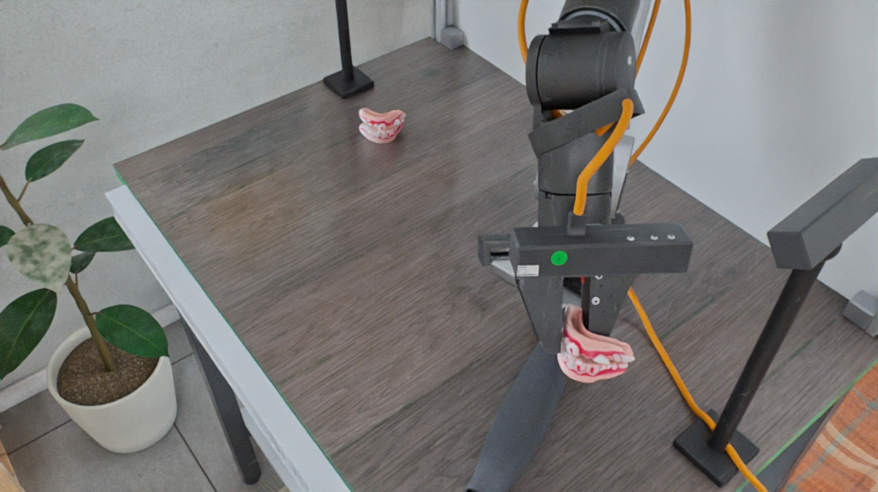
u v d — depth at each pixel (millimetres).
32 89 1469
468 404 803
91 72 1524
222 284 922
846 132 811
